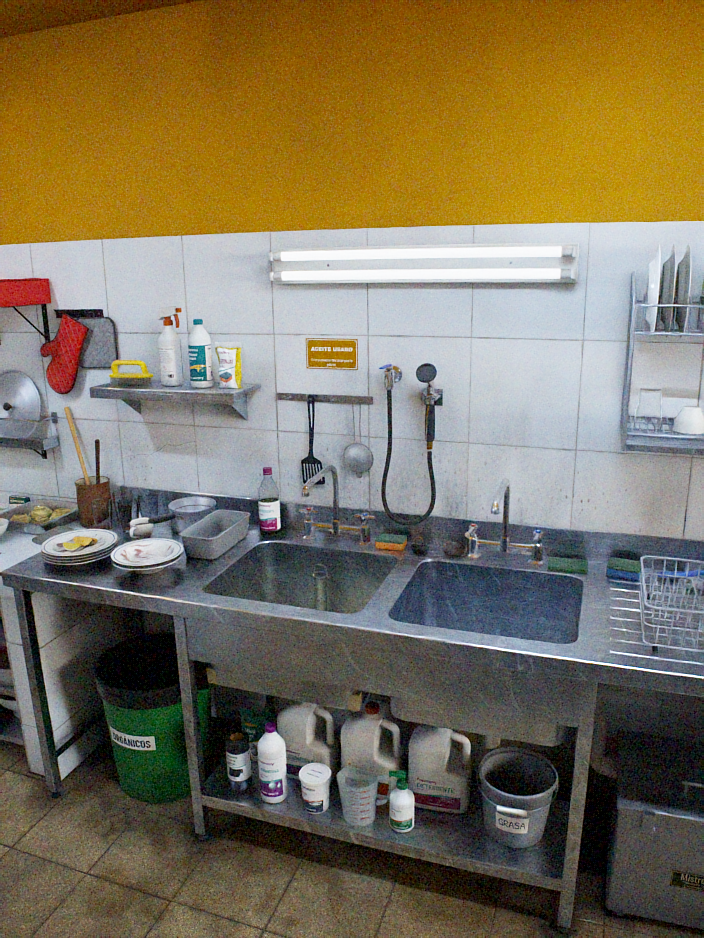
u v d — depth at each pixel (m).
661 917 1.896
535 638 2.217
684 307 1.770
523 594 2.197
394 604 1.980
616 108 1.908
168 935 1.926
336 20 2.084
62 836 2.282
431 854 1.983
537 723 1.821
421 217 2.153
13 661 2.461
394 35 2.043
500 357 2.178
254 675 2.078
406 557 2.289
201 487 2.650
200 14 2.209
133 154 2.407
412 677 1.854
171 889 2.081
